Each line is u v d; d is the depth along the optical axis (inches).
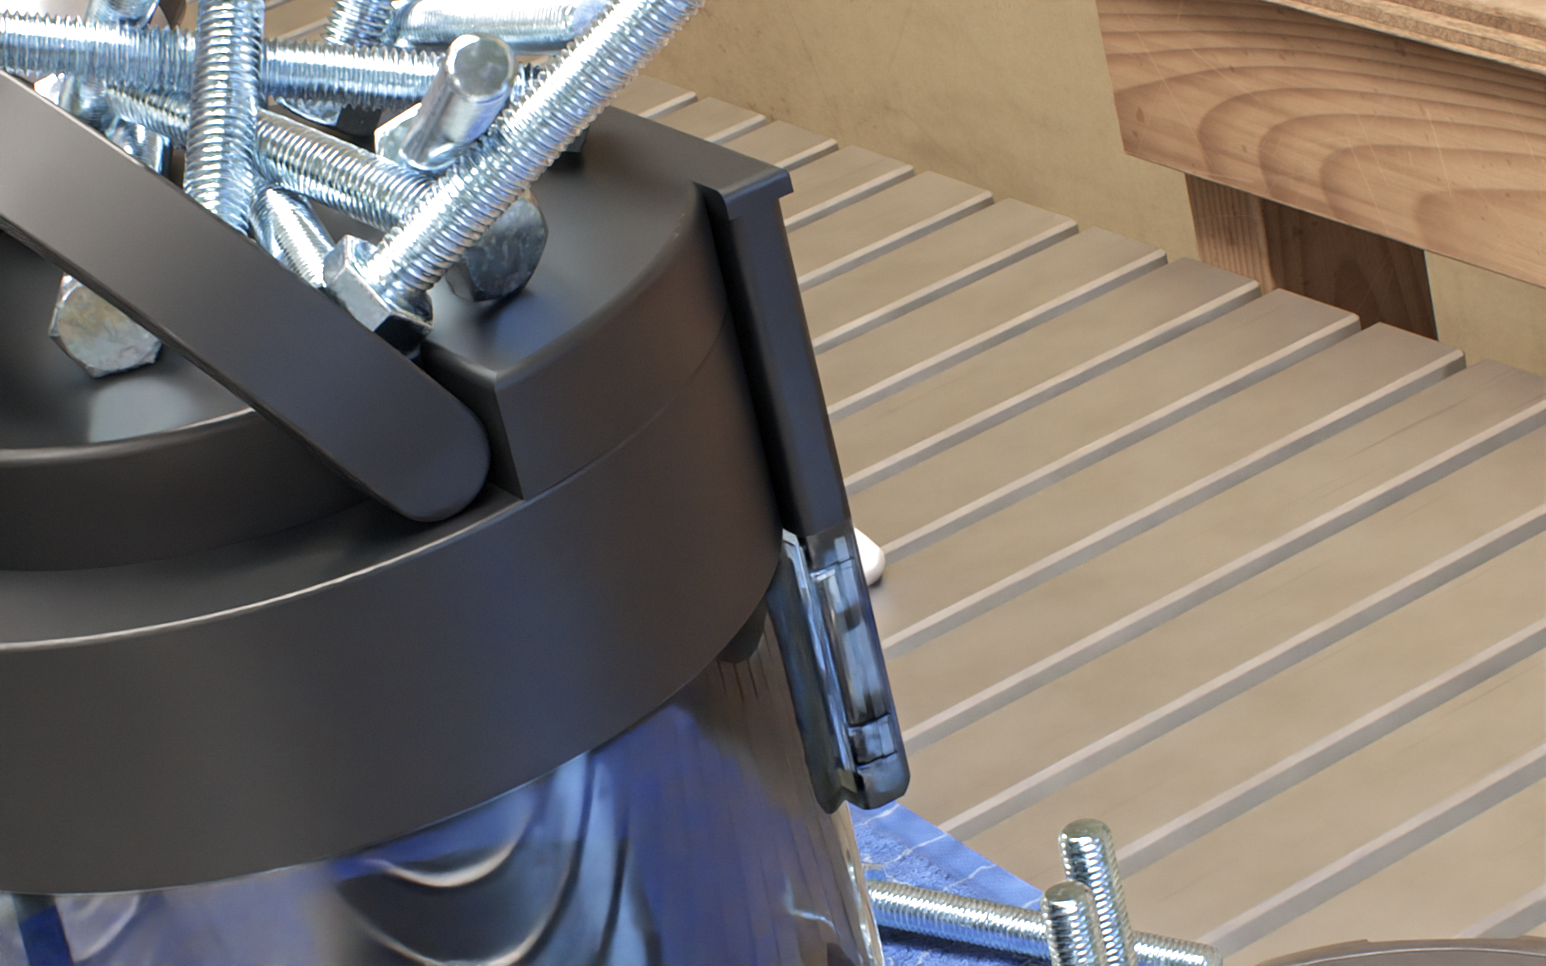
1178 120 53.87
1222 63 52.53
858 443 47.44
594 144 26.58
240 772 23.78
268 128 25.66
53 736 23.80
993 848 38.99
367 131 27.46
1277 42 51.35
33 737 23.84
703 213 25.47
